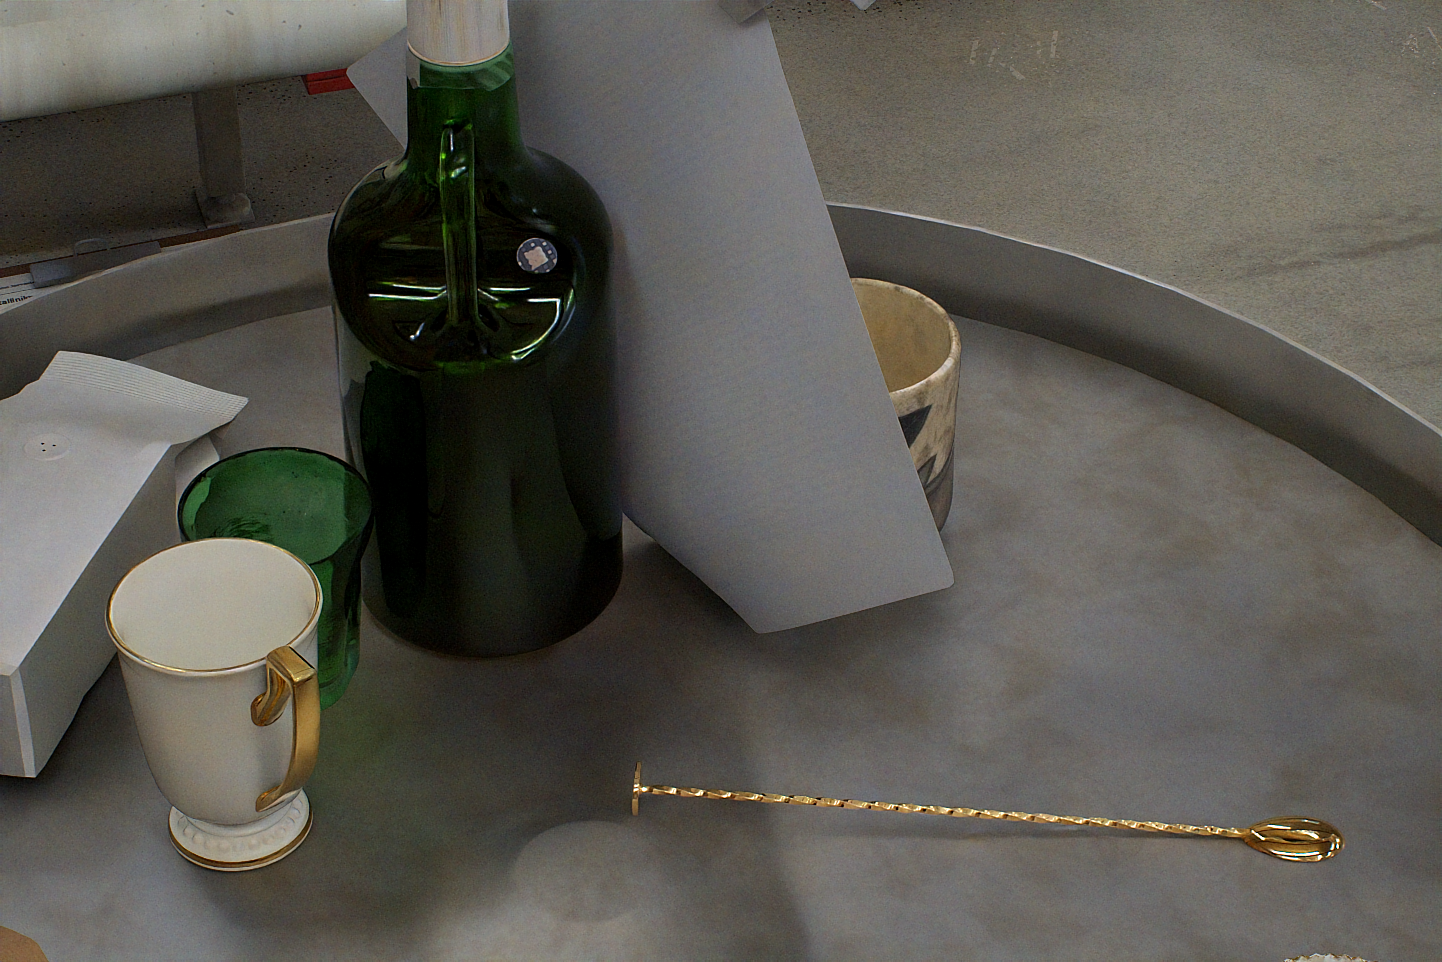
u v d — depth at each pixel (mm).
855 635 1586
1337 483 1673
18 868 1470
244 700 1400
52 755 1525
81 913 1449
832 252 1390
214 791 1432
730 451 1504
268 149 3289
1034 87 3371
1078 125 3316
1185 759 1520
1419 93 3359
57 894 1457
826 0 3503
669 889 1445
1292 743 1528
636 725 1539
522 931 1430
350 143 3297
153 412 1668
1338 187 3230
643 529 1612
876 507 1419
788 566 1491
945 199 3217
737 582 1536
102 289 1743
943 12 3483
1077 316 1767
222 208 3185
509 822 1490
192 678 1386
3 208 3212
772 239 1427
